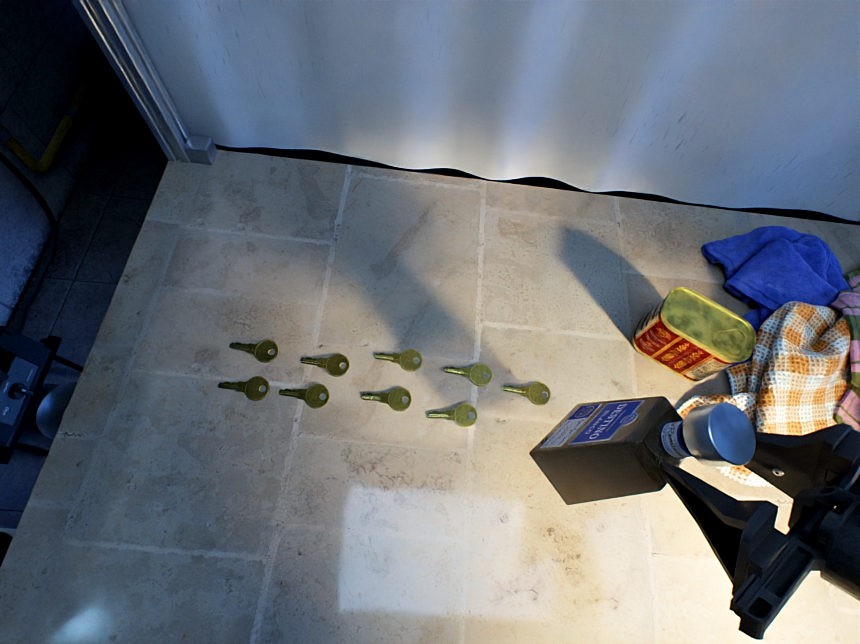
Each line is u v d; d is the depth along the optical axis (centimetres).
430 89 55.9
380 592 46.1
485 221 65.1
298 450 50.9
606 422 39.3
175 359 53.9
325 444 51.4
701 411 31.3
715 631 47.0
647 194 75.0
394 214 64.4
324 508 48.8
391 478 50.5
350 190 65.5
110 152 152.6
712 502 29.3
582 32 49.1
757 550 26.3
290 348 55.5
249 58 54.7
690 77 52.1
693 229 67.4
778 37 47.3
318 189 65.2
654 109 55.7
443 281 60.8
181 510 47.7
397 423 52.9
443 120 60.4
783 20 45.8
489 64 52.3
